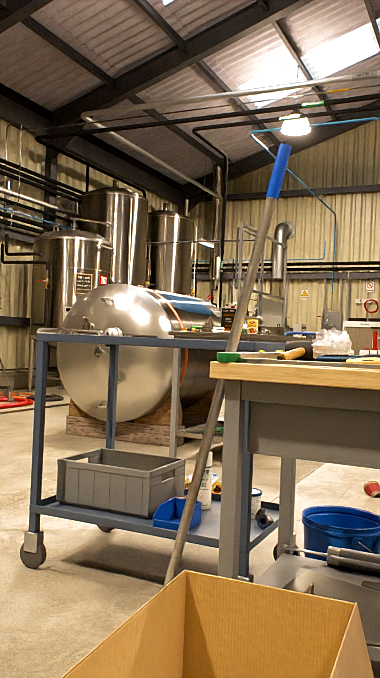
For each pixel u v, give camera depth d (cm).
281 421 150.3
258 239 160.5
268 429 151.6
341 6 901.6
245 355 153.8
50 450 455.0
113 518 223.1
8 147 905.1
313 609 125.4
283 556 192.1
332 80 704.8
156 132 1127.5
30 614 190.9
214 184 1336.4
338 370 136.8
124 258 980.2
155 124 818.1
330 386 137.7
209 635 133.5
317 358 156.7
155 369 470.9
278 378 142.5
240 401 149.8
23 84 893.9
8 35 789.5
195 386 525.7
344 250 1263.3
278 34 897.4
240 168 1347.9
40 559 225.5
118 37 846.8
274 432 151.0
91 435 519.7
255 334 418.9
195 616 134.7
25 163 940.9
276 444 150.7
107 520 213.5
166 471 234.2
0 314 904.5
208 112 1104.8
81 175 1068.3
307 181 1298.4
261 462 442.4
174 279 1142.9
